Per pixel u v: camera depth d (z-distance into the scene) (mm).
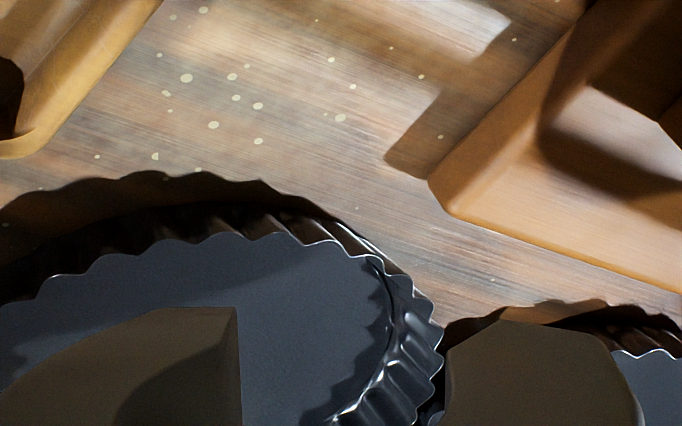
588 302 410
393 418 400
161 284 360
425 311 370
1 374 366
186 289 363
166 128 329
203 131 332
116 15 281
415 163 357
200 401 226
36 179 329
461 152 350
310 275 371
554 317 411
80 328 362
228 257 359
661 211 366
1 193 329
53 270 328
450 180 349
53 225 339
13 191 330
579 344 233
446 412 199
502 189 346
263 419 405
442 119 349
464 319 401
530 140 338
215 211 341
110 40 283
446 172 352
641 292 414
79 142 325
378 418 402
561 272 399
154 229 332
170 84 321
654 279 383
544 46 342
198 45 316
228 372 240
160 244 351
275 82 328
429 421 398
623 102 337
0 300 331
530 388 209
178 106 326
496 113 346
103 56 285
